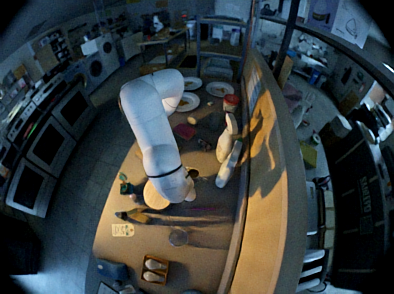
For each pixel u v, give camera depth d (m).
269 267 0.184
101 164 1.695
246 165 0.562
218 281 0.368
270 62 0.869
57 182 1.498
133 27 6.086
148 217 0.486
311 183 0.481
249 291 0.192
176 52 3.368
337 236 0.889
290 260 0.153
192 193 0.410
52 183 1.347
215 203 0.564
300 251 0.159
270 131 0.401
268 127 0.423
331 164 1.545
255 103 0.627
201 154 0.701
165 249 0.456
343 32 0.100
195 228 0.507
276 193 0.285
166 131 0.270
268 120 0.429
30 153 0.929
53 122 1.289
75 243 1.037
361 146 0.852
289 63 0.405
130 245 0.456
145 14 5.149
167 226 0.512
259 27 2.770
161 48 4.510
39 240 0.848
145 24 5.099
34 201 0.943
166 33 2.536
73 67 1.989
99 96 2.713
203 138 0.757
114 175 1.606
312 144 0.735
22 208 0.687
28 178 0.929
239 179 0.620
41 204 1.070
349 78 1.826
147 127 0.240
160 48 4.523
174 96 0.349
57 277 0.617
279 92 0.432
